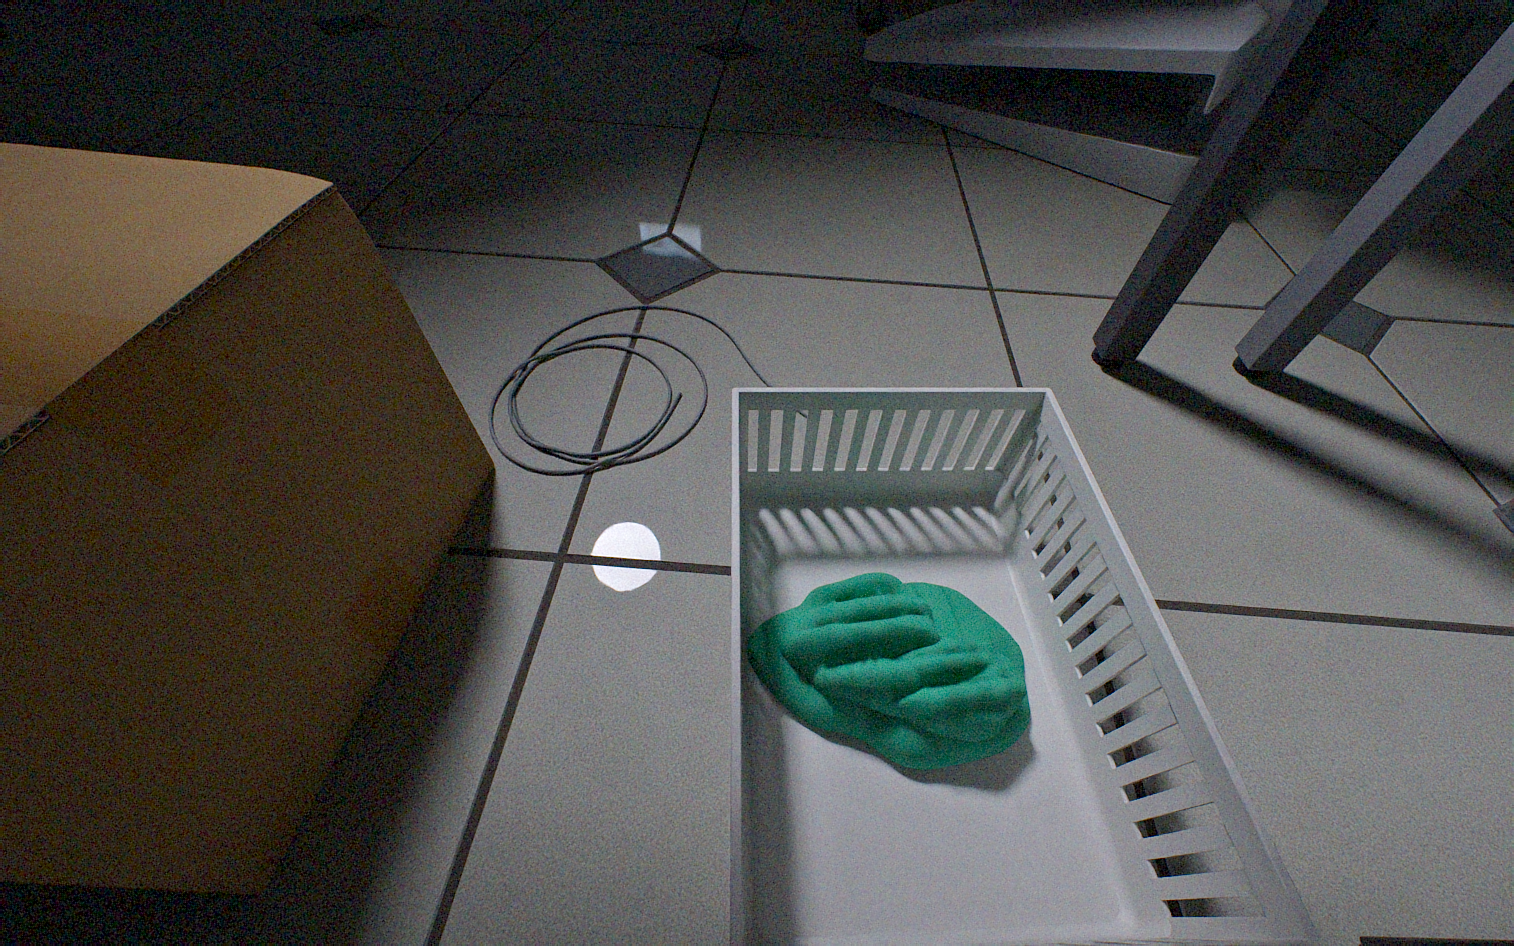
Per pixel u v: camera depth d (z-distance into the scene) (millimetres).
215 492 253
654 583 424
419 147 848
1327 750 368
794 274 681
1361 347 632
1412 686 396
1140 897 304
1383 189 459
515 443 503
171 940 291
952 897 311
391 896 305
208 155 809
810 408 395
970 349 605
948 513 469
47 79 952
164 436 230
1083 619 352
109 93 927
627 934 299
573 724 362
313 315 292
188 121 874
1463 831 343
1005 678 341
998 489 467
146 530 227
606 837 325
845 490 474
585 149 864
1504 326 668
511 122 914
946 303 655
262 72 1006
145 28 1121
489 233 710
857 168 857
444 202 753
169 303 228
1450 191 436
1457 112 411
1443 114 420
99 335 214
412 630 396
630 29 1227
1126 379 584
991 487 474
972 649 346
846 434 523
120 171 291
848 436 522
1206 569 449
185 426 237
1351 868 329
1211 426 547
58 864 211
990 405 400
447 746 351
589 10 1301
